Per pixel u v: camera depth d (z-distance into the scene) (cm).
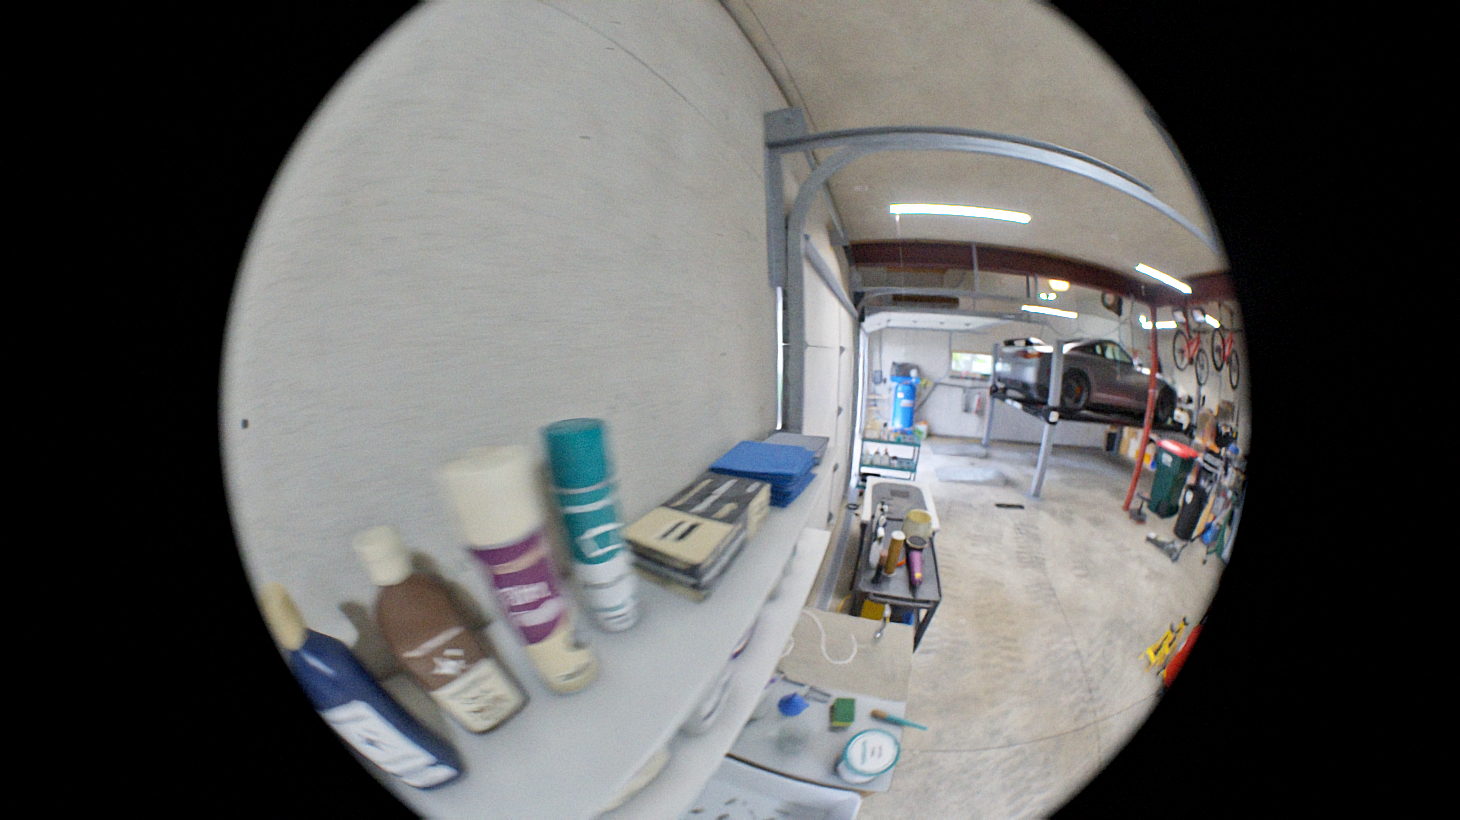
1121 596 80.3
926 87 73.4
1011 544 221.8
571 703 16.6
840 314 222.2
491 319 25.0
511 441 28.6
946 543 253.6
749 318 83.3
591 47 21.6
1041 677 74.5
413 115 8.0
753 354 87.6
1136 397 203.3
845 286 299.6
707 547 34.1
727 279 70.2
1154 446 231.6
